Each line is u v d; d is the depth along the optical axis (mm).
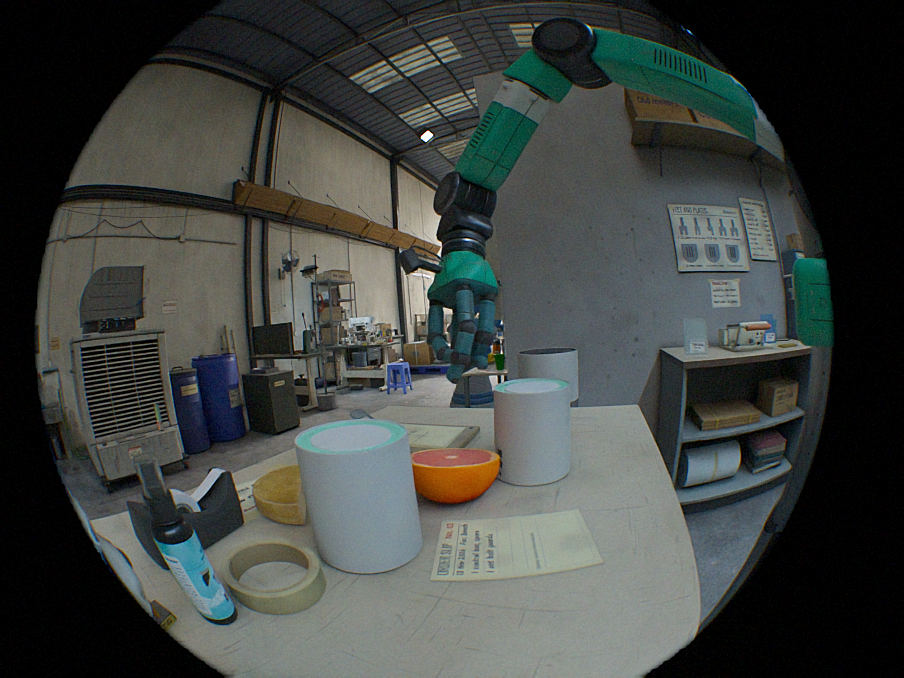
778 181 1182
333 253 7464
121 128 2293
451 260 446
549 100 381
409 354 7796
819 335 122
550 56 312
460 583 242
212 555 247
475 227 463
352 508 255
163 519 146
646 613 144
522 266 2141
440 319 462
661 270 1792
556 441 411
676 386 1445
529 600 206
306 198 6622
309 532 327
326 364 6874
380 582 247
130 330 2052
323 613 197
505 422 429
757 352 1164
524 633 168
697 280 1692
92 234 2440
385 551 262
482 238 469
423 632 181
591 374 2020
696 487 1402
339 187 7626
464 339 399
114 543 171
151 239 3516
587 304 2002
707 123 1240
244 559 240
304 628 174
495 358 2447
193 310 4314
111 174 2499
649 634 117
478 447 579
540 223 2071
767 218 1340
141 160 3005
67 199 1563
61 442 1659
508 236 2159
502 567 256
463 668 138
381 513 262
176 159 3663
